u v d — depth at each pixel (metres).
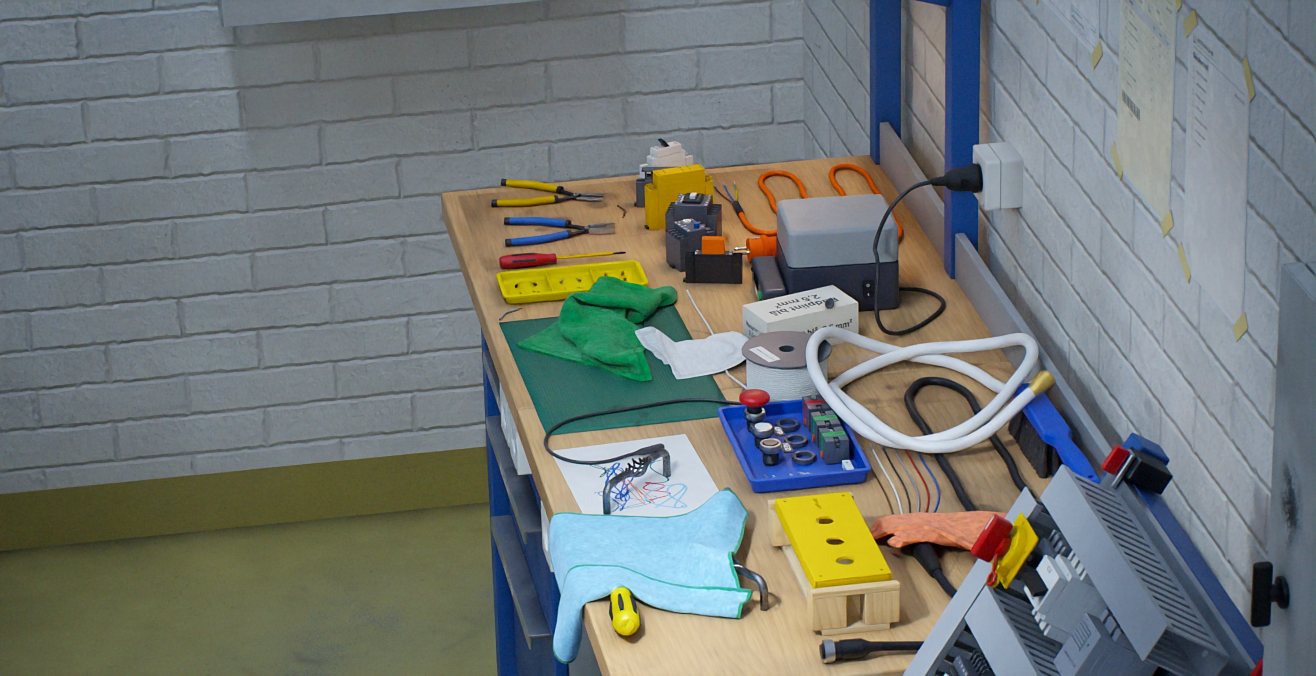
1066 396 4.797
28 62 6.307
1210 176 4.282
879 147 5.739
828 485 4.737
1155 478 4.080
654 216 5.531
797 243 5.189
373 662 6.233
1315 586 3.294
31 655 6.294
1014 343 4.971
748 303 5.280
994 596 4.064
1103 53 4.671
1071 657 3.845
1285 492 3.349
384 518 6.721
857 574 4.377
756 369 4.961
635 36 6.461
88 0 6.281
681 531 4.625
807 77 6.503
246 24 6.131
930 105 5.615
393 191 6.503
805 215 5.239
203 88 6.374
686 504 4.706
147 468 6.637
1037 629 4.051
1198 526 4.462
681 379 5.049
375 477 6.712
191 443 6.631
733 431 4.891
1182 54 4.347
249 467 6.668
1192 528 4.487
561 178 6.543
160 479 6.647
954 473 4.739
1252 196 4.142
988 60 5.244
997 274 5.309
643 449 4.835
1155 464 4.086
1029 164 5.077
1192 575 3.885
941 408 4.942
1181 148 4.385
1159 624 3.721
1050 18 4.901
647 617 4.437
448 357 6.644
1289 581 3.364
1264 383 4.162
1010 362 5.061
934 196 5.438
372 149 6.466
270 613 6.403
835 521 4.504
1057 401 4.838
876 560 4.408
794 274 5.207
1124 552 3.879
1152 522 3.990
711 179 5.545
